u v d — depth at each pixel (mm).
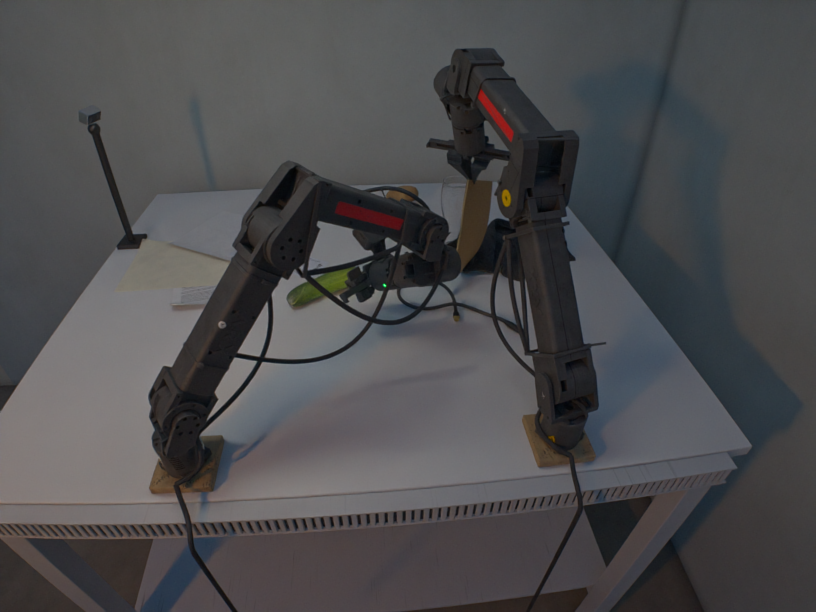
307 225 552
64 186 1434
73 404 743
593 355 870
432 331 918
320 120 1406
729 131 1161
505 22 1285
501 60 702
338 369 830
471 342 894
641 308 989
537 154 587
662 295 1514
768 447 1068
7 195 1425
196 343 572
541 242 627
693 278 1351
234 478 651
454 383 809
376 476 662
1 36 1146
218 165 1456
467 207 944
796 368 986
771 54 993
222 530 618
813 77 888
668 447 704
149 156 1413
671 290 1464
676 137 1389
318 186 535
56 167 1394
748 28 1052
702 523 1313
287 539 1238
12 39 1156
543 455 676
